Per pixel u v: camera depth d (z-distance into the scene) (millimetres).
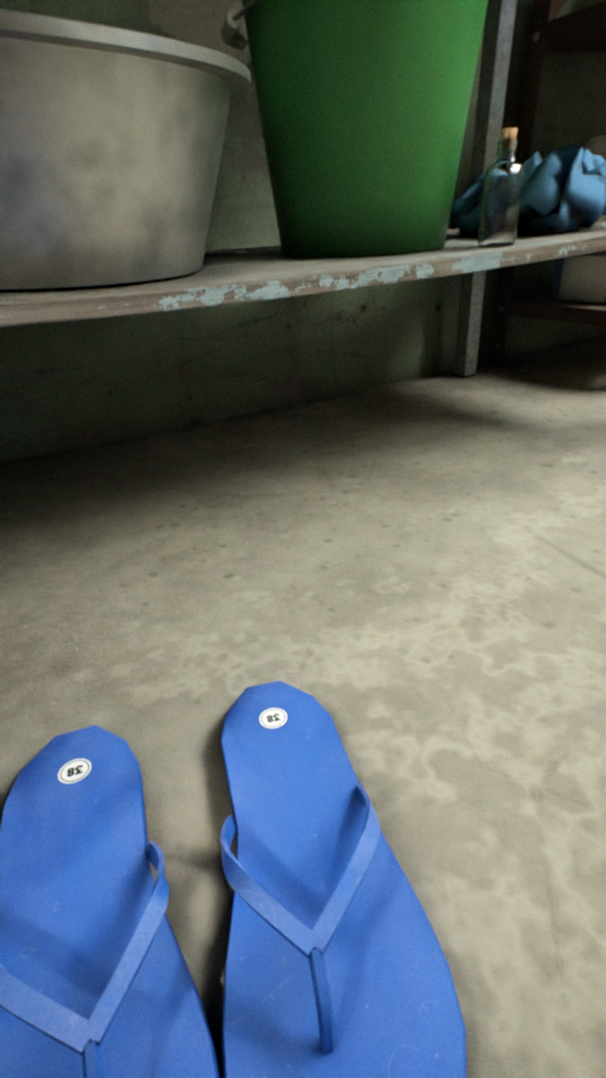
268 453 899
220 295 518
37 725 438
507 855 341
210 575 605
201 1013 271
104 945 296
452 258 631
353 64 603
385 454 878
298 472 831
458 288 1218
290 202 695
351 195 659
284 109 649
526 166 787
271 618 538
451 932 308
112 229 485
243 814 350
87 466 876
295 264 652
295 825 343
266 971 283
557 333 1414
